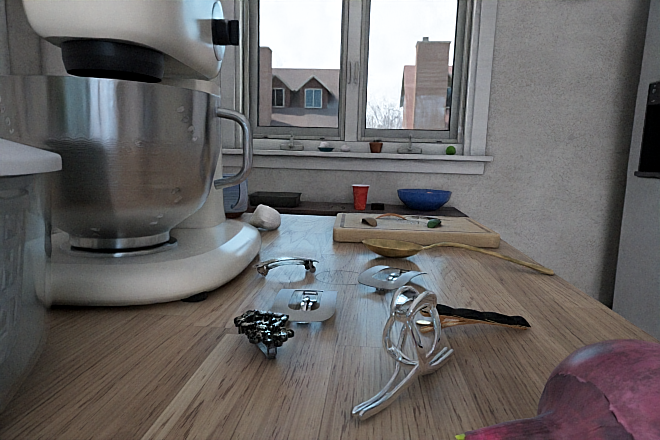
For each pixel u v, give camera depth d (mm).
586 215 2281
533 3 2179
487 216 2324
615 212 2268
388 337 276
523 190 2292
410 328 259
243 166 468
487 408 260
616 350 172
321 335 355
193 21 503
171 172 416
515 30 2200
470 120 2273
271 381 283
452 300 451
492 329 379
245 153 466
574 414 164
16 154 204
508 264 612
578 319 410
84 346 326
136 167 395
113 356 311
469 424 244
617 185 2250
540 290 496
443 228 756
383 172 2342
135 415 244
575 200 2277
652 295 1828
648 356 165
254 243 567
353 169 2340
